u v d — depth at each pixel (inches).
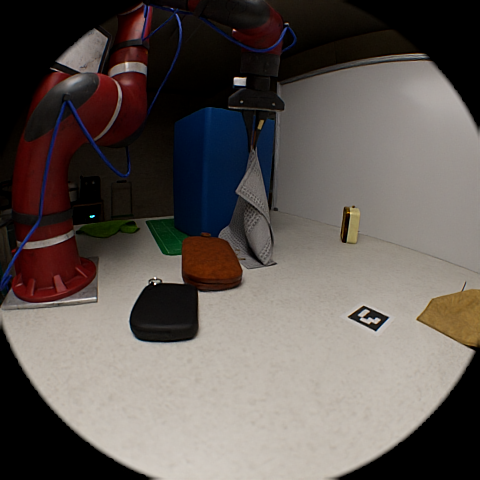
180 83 95.56
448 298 11.57
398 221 28.68
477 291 9.77
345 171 35.82
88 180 84.90
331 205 39.42
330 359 9.12
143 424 5.22
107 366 7.52
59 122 8.35
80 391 5.65
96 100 10.01
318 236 31.40
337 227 38.28
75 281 12.78
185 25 42.15
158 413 5.88
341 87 32.38
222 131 22.50
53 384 5.28
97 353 8.09
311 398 6.98
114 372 7.31
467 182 17.97
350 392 6.98
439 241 23.00
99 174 97.88
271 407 6.67
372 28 34.19
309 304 14.13
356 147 33.05
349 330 11.21
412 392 5.98
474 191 17.19
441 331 9.35
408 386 6.40
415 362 7.72
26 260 10.05
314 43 52.52
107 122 12.07
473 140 15.48
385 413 5.42
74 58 9.41
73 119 9.34
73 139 10.33
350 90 31.04
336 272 19.26
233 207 25.94
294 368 8.73
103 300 12.57
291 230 34.06
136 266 18.34
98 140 13.28
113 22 33.06
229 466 4.10
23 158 7.96
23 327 7.56
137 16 12.96
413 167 25.18
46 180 9.75
